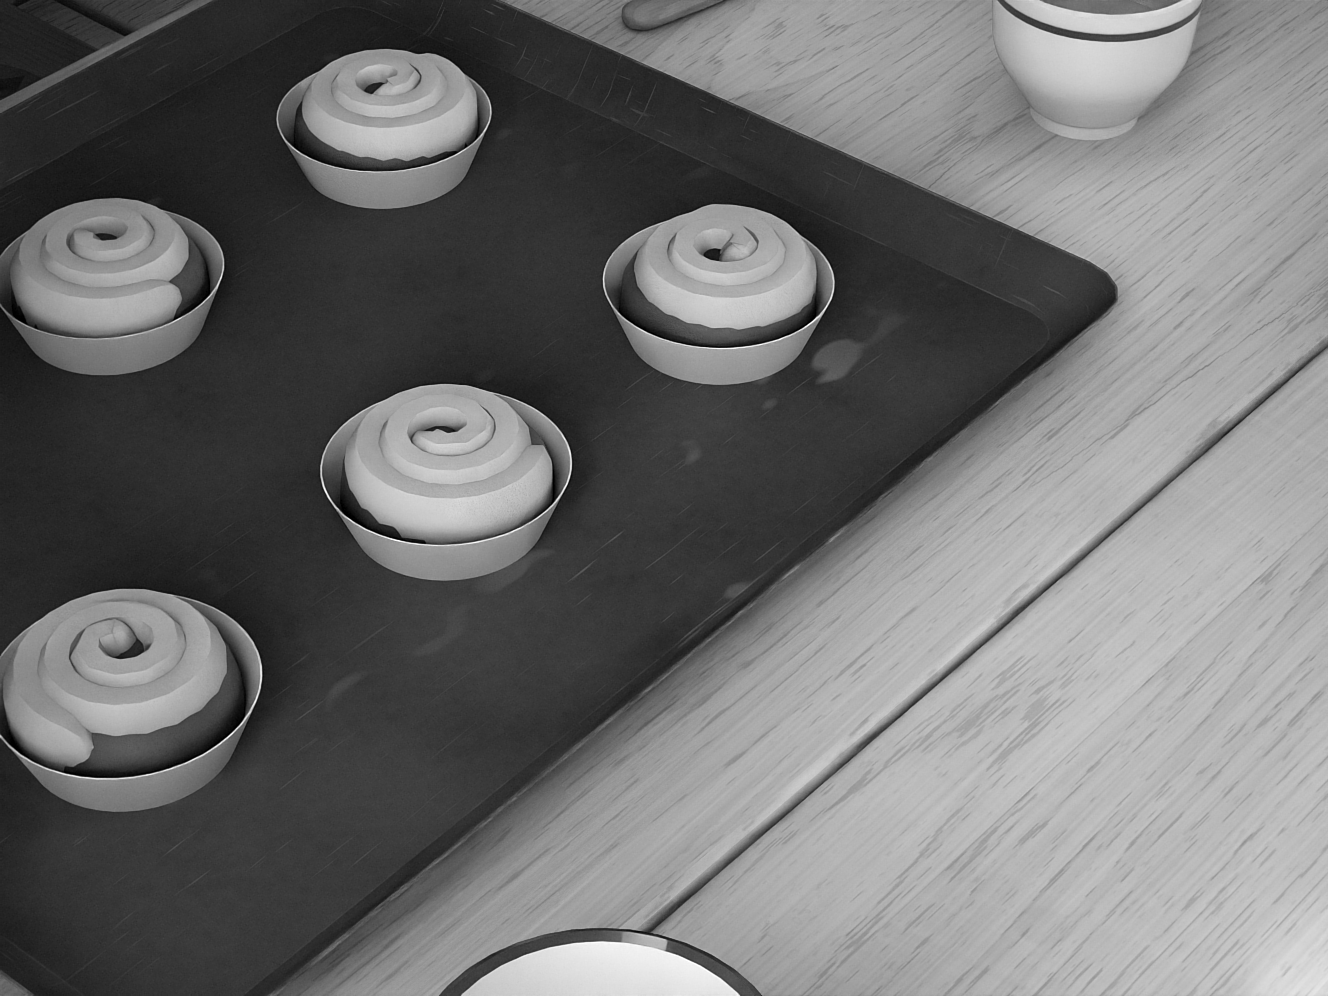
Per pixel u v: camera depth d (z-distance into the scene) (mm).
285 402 931
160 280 934
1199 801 805
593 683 833
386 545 855
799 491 900
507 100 1070
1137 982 755
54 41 1624
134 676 784
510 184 1027
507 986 637
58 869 776
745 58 1101
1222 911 774
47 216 955
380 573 869
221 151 1042
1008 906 775
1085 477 913
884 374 946
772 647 852
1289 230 1018
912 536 890
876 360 951
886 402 934
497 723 821
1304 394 946
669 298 928
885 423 926
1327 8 1135
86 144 1045
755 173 1031
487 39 1094
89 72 1054
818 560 881
